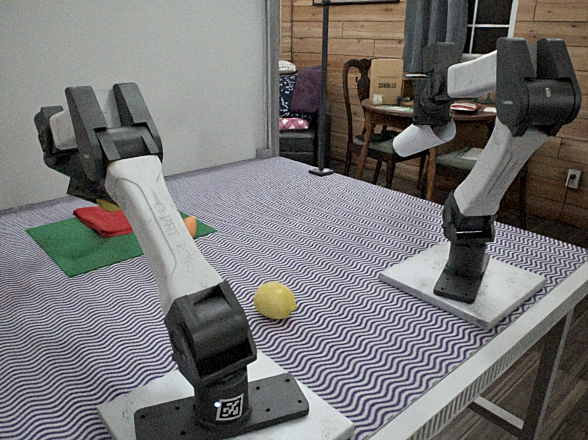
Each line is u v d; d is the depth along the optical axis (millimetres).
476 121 2741
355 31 4021
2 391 618
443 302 803
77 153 842
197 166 1604
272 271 936
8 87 1173
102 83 1322
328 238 1085
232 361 535
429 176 2736
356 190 1408
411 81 3161
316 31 4353
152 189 573
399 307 817
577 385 1680
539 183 3174
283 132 3673
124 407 572
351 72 4162
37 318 777
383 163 4142
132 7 1315
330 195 1365
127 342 721
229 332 514
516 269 910
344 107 4324
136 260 977
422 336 739
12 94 1183
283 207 1271
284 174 1558
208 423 526
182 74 1472
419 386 635
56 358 683
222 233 1108
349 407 599
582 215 3015
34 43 1182
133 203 562
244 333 529
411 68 3548
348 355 696
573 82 629
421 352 702
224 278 909
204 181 1483
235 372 525
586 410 1567
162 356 691
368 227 1146
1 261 967
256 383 600
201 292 531
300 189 1414
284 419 551
